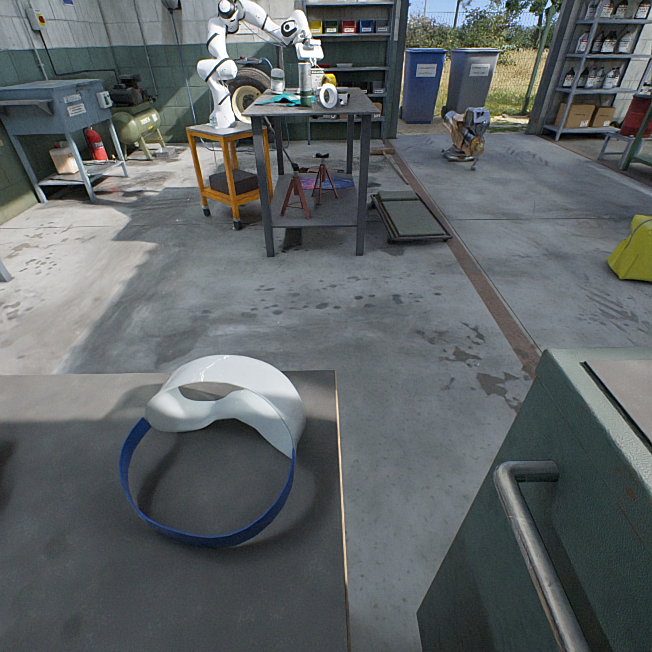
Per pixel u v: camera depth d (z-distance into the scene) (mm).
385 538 1051
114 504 335
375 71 4723
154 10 4313
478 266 2291
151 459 371
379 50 4588
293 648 253
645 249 2008
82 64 3971
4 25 2968
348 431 1341
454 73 5948
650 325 1805
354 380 1541
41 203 3310
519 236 2628
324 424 402
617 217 2890
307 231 2737
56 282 2204
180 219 2957
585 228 2728
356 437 1320
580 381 286
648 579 219
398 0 4287
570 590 290
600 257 2368
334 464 364
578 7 4485
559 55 4790
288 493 318
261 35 4478
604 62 4839
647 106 3657
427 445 1290
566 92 5054
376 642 867
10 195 3025
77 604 274
